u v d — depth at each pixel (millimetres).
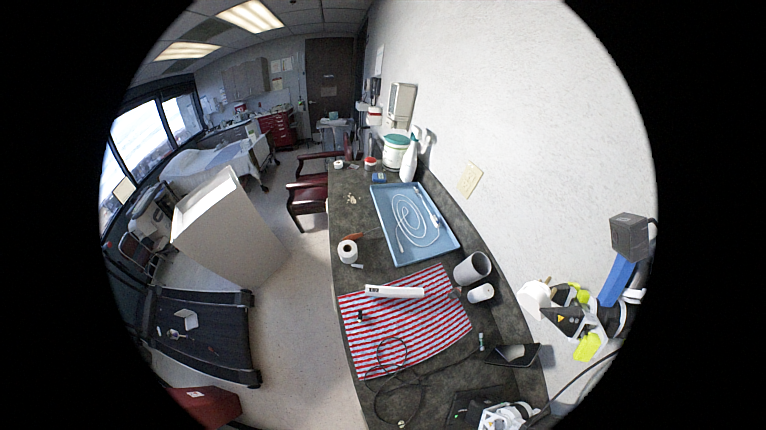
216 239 538
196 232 408
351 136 1315
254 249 836
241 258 745
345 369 659
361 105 1371
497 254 325
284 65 1659
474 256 364
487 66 213
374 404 145
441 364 217
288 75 1855
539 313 93
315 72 1908
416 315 310
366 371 205
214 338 414
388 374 205
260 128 2071
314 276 1152
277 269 1126
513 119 217
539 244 202
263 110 2182
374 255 428
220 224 545
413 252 442
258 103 2016
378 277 381
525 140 206
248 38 752
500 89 215
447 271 405
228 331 513
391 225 509
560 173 144
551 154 155
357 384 182
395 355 237
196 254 418
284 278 1084
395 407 139
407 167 633
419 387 177
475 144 357
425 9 253
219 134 1677
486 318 293
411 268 407
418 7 272
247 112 2012
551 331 116
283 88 2021
